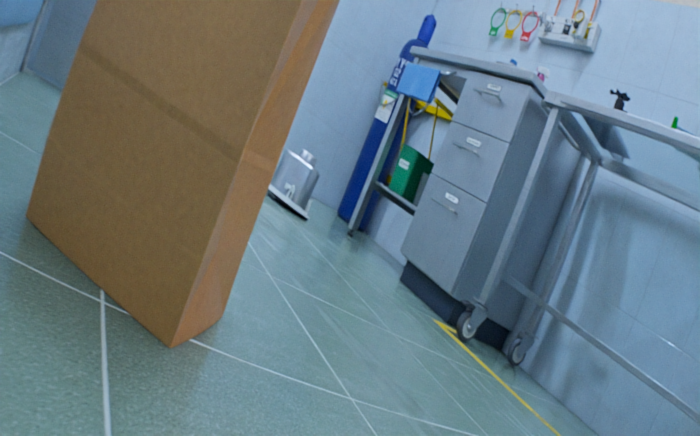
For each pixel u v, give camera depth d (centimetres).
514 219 184.3
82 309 49.1
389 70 353.1
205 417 47.6
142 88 55.1
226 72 54.5
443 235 211.8
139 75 55.1
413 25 353.2
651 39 202.6
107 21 55.4
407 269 233.3
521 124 196.0
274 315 87.5
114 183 55.6
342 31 328.6
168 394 46.8
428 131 324.2
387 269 242.8
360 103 348.7
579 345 197.6
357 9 329.6
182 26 55.0
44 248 54.0
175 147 54.8
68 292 49.9
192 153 54.6
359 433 65.6
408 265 233.5
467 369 145.2
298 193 214.9
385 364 101.4
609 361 183.7
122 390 42.4
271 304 91.8
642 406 166.0
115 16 55.4
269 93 57.8
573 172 221.2
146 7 55.1
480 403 117.9
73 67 56.0
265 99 56.2
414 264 224.2
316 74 327.7
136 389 44.0
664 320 168.2
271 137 66.7
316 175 217.8
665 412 157.3
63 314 45.8
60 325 43.9
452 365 138.0
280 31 53.5
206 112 54.4
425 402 94.2
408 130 342.2
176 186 54.8
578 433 156.4
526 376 204.0
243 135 53.5
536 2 273.3
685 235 169.2
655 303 173.4
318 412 64.2
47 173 56.5
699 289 158.7
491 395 132.7
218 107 54.3
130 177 55.4
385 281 203.9
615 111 152.9
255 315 81.7
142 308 55.1
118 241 55.5
